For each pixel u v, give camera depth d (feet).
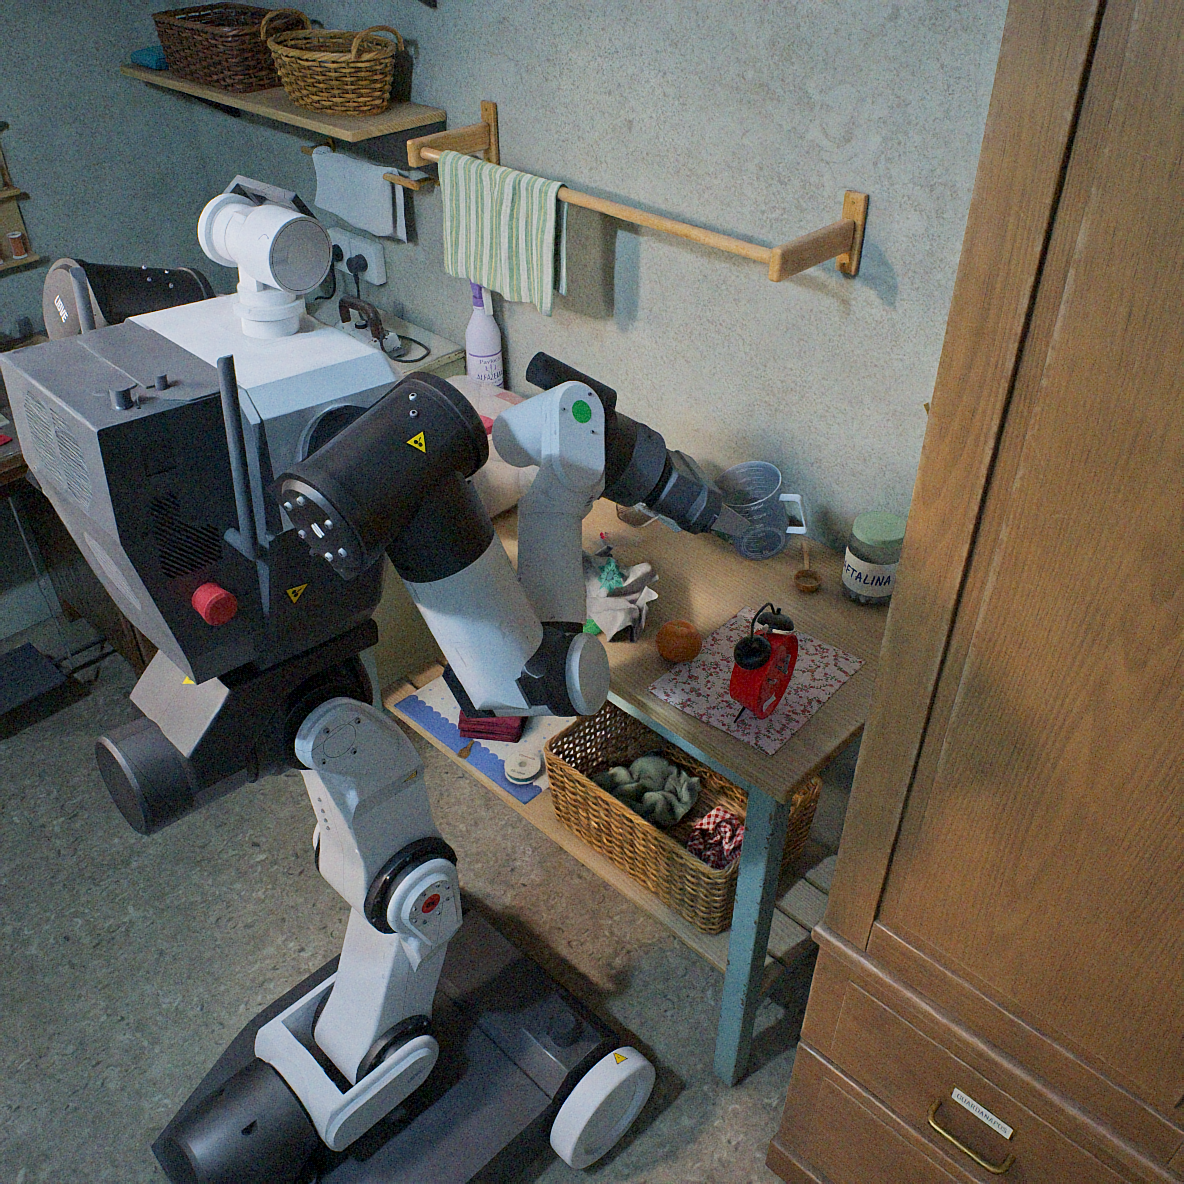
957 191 4.333
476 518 2.874
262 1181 4.694
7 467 6.770
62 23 7.495
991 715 3.252
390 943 4.812
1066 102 2.331
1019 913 3.528
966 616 3.178
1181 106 2.179
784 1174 5.528
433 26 6.077
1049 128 2.382
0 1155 5.670
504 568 3.002
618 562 5.251
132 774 3.390
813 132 4.678
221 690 3.438
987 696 3.232
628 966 6.626
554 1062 5.407
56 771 7.944
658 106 5.211
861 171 4.598
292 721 3.711
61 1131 5.783
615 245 5.829
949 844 3.623
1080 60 2.272
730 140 5.004
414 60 6.319
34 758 8.050
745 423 5.728
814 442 5.449
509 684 3.111
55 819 7.572
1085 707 2.998
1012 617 3.043
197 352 3.026
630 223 5.681
